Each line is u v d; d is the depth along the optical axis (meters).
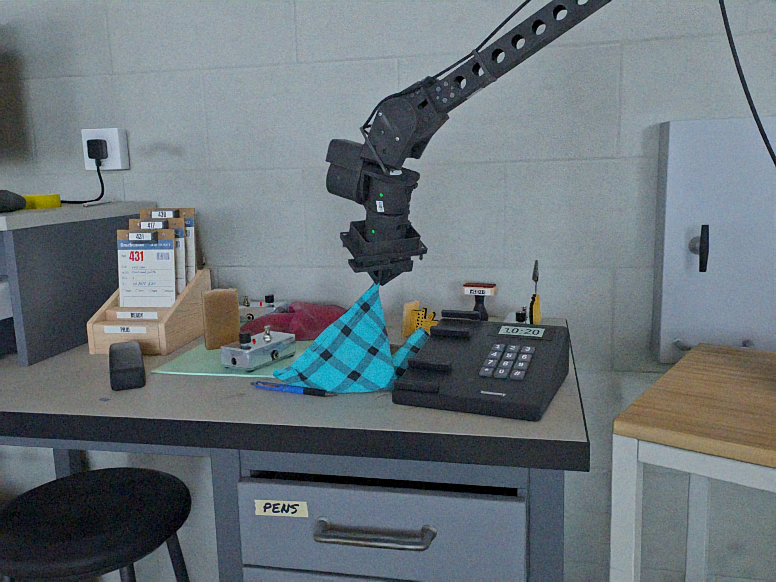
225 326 1.172
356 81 1.357
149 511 1.129
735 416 0.729
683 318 1.215
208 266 1.494
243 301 1.379
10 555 1.036
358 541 0.802
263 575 0.883
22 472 1.692
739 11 1.199
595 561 1.424
